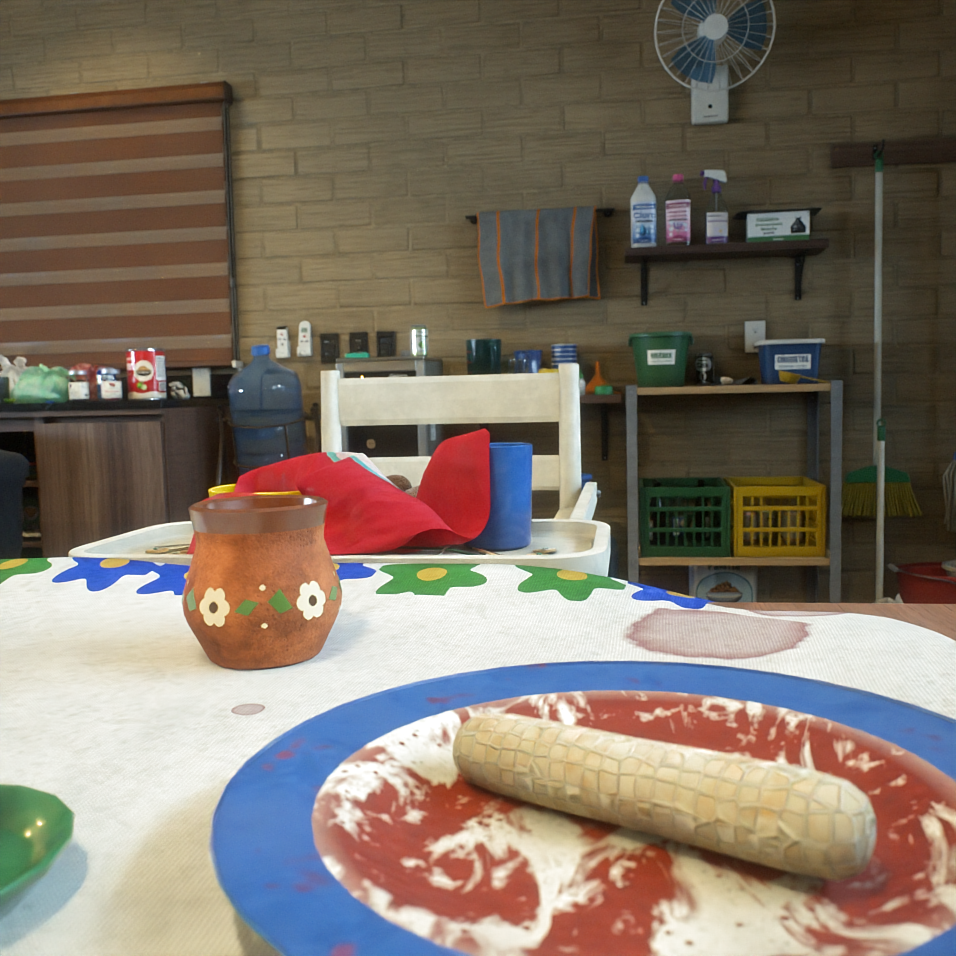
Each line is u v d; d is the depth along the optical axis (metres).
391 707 0.393
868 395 3.491
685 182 3.525
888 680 0.474
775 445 3.555
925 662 0.499
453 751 0.347
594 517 3.685
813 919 0.254
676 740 0.384
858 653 0.518
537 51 3.560
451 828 0.314
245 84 3.740
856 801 0.262
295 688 0.496
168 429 3.300
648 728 0.392
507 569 0.702
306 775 0.327
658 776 0.292
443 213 3.668
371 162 3.694
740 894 0.268
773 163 3.469
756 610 0.648
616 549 3.680
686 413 3.598
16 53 3.872
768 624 0.587
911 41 3.362
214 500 0.572
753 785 0.275
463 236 3.663
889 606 0.650
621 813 0.299
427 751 0.364
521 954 0.223
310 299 3.776
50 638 0.610
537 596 0.654
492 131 3.612
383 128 3.673
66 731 0.438
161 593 0.697
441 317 3.704
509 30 3.570
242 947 0.262
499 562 0.740
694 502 3.619
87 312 3.868
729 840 0.276
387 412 1.363
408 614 0.631
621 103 3.532
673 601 0.665
